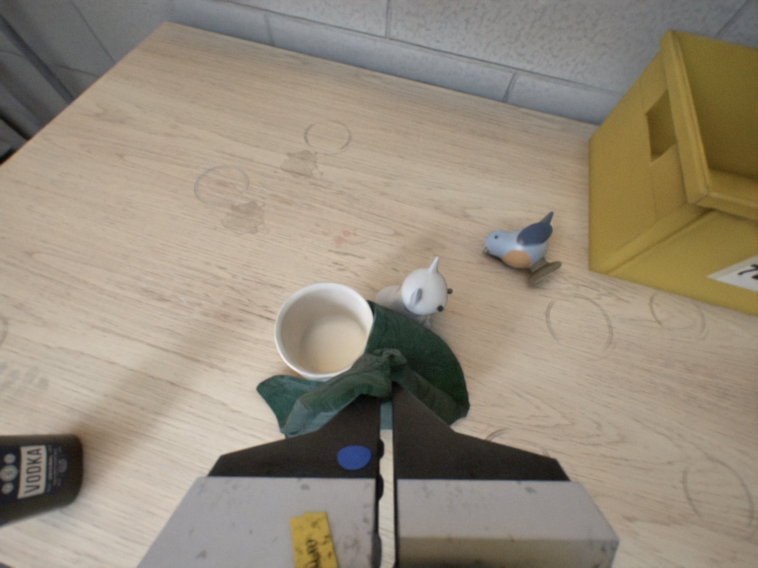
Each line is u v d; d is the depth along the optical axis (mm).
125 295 346
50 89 870
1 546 252
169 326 334
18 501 219
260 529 52
